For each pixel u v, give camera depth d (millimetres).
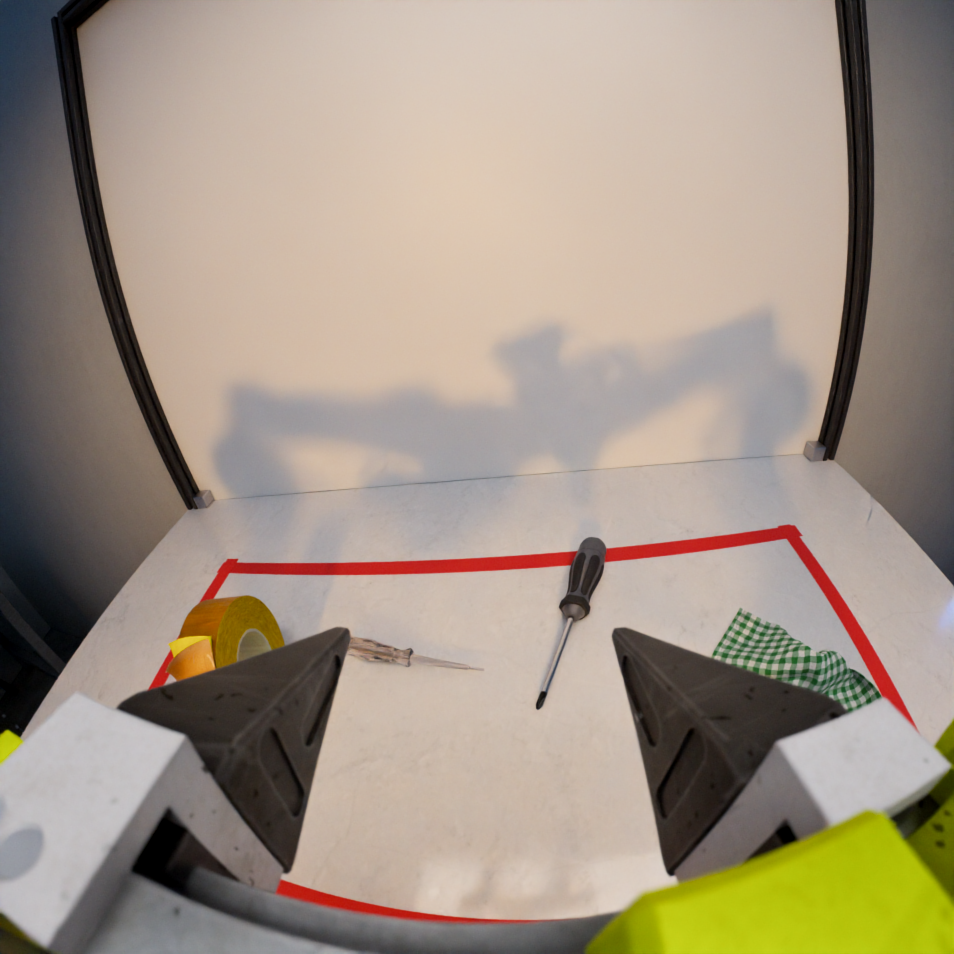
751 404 507
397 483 641
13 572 1229
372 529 552
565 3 240
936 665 189
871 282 427
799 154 292
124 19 204
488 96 328
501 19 263
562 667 332
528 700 310
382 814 236
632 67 281
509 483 600
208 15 233
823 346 435
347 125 355
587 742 267
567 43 275
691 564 403
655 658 73
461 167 384
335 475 642
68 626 1403
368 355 528
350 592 452
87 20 186
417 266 458
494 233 428
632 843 189
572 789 236
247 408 585
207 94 309
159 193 388
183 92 301
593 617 373
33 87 257
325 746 290
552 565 444
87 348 600
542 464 600
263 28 260
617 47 268
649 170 358
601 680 313
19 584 1288
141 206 396
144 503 827
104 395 663
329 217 425
